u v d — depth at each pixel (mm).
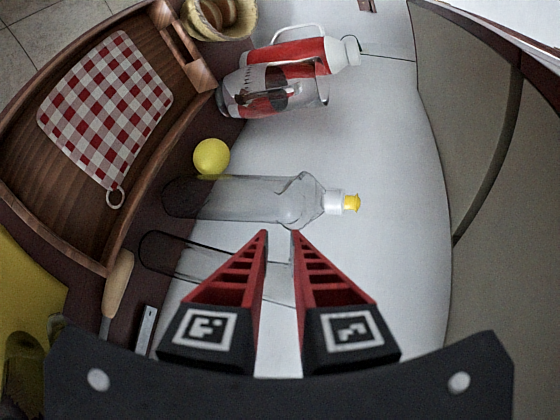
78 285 181
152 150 284
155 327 300
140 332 255
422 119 370
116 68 181
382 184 327
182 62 290
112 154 215
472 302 141
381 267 266
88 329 180
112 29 144
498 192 115
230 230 374
